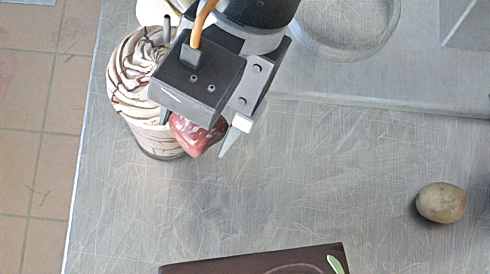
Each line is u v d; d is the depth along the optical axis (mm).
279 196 750
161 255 724
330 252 636
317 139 770
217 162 756
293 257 633
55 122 1695
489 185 766
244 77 477
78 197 737
